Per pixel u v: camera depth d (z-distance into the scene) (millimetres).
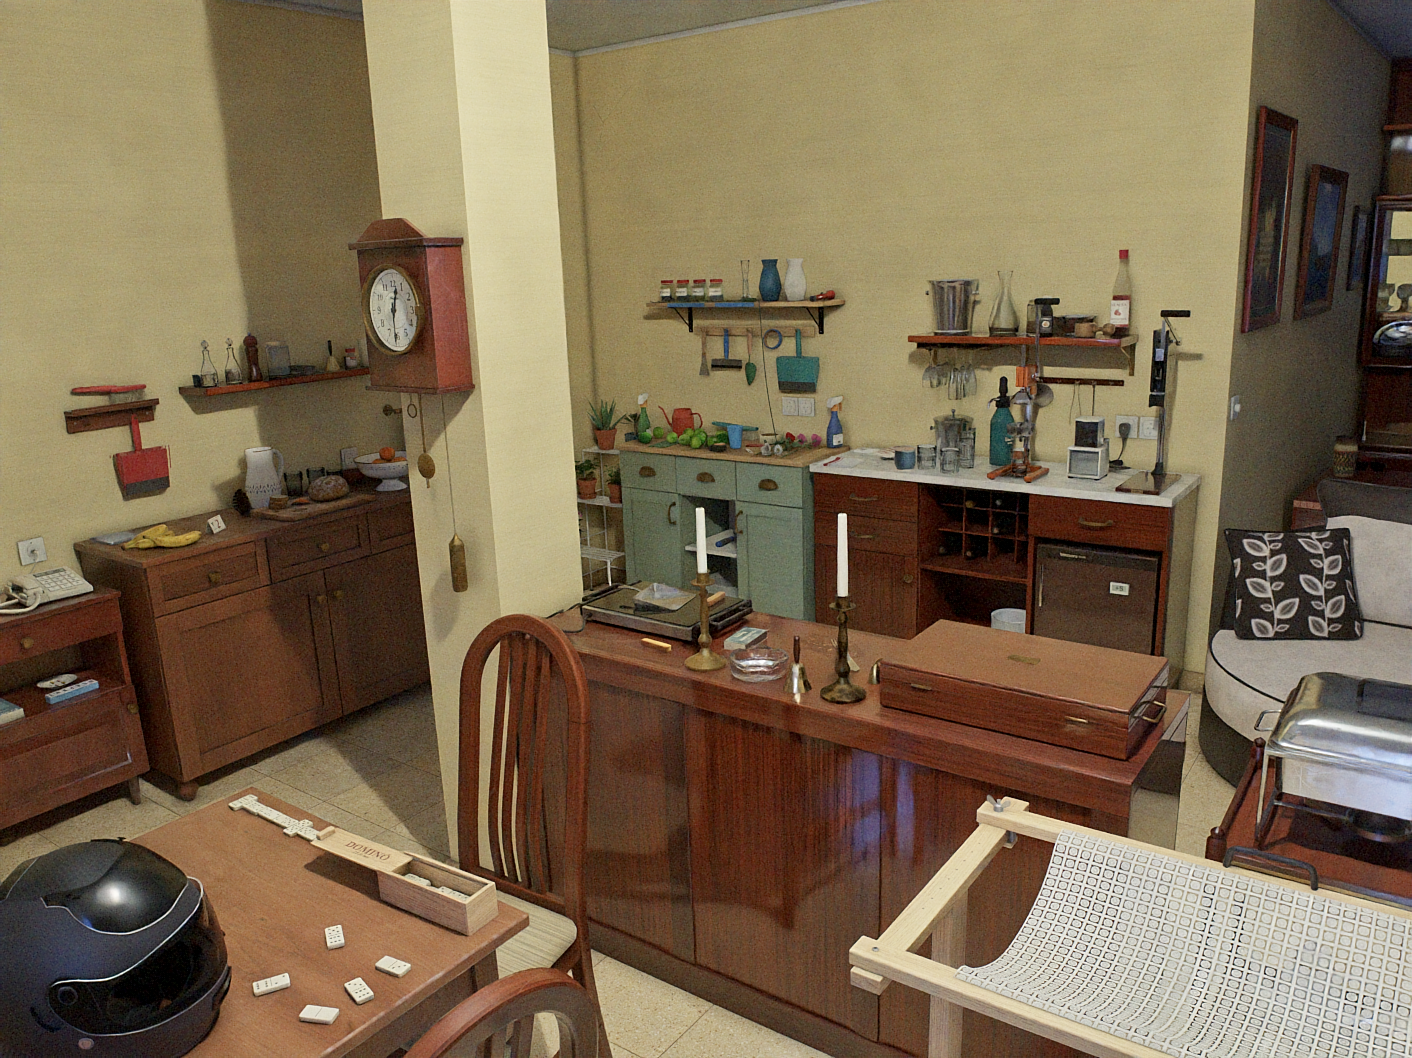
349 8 4114
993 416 4203
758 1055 2335
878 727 2058
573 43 5000
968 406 4431
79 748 3329
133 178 3591
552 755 2656
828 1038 2313
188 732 3495
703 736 2343
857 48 4359
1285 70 3947
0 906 1275
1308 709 1727
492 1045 1023
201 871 1770
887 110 4345
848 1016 2278
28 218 3339
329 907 1660
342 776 3714
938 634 2240
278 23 3944
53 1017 1242
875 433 4714
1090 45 3836
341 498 3995
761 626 2624
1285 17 3858
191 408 3863
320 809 3488
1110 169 3895
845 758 2131
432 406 2627
